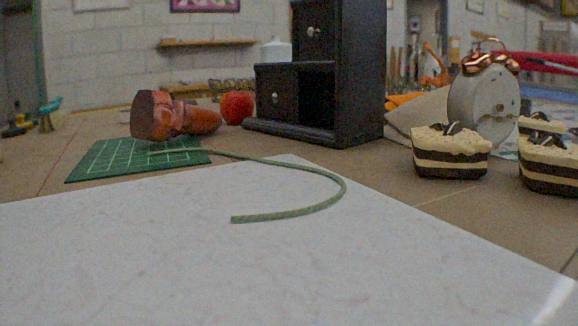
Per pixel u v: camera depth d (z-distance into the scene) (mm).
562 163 245
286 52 1000
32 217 233
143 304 146
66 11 2123
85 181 332
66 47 2203
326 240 207
